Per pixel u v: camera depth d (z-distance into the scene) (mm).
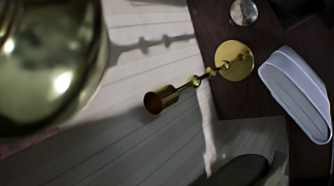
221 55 416
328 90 320
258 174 302
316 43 312
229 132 511
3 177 155
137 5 320
